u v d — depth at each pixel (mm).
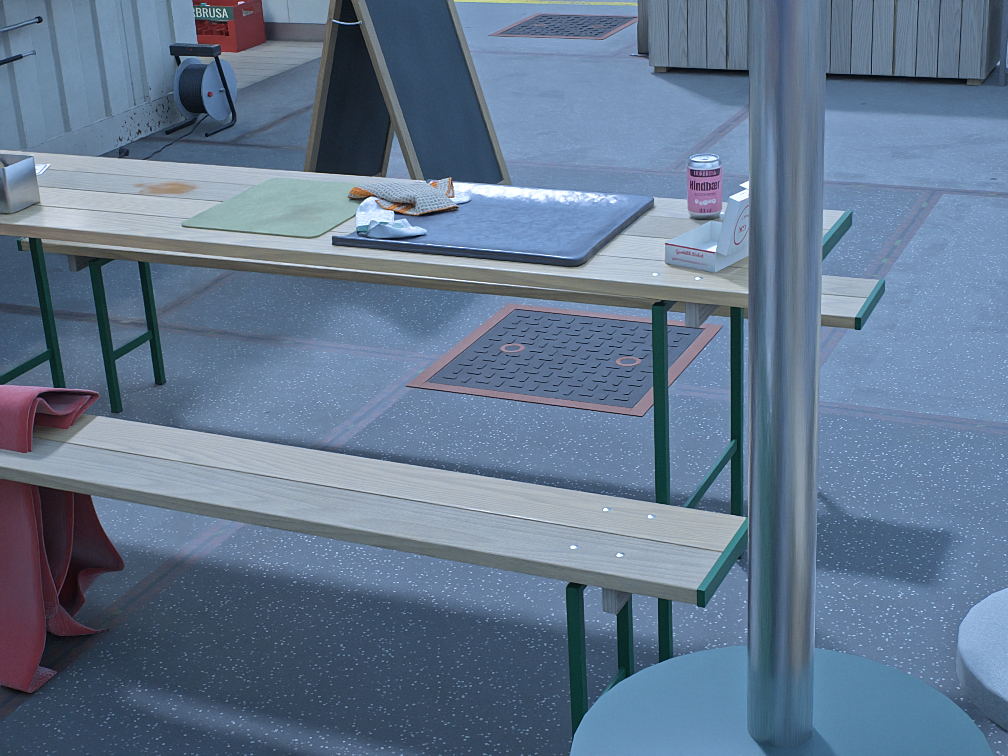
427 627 3306
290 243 3151
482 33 9172
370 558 3587
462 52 5612
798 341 1359
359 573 3527
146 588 3516
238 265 4060
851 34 7516
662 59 7926
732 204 2790
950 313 4772
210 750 2953
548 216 3216
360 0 5091
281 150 6967
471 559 2616
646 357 4579
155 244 3245
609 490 3830
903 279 5062
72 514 3192
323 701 3079
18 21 6517
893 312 4804
